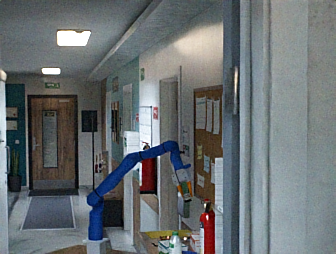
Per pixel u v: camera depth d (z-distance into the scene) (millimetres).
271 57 1173
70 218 10866
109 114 13192
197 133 4533
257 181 1225
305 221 1203
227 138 1406
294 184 1194
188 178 4159
